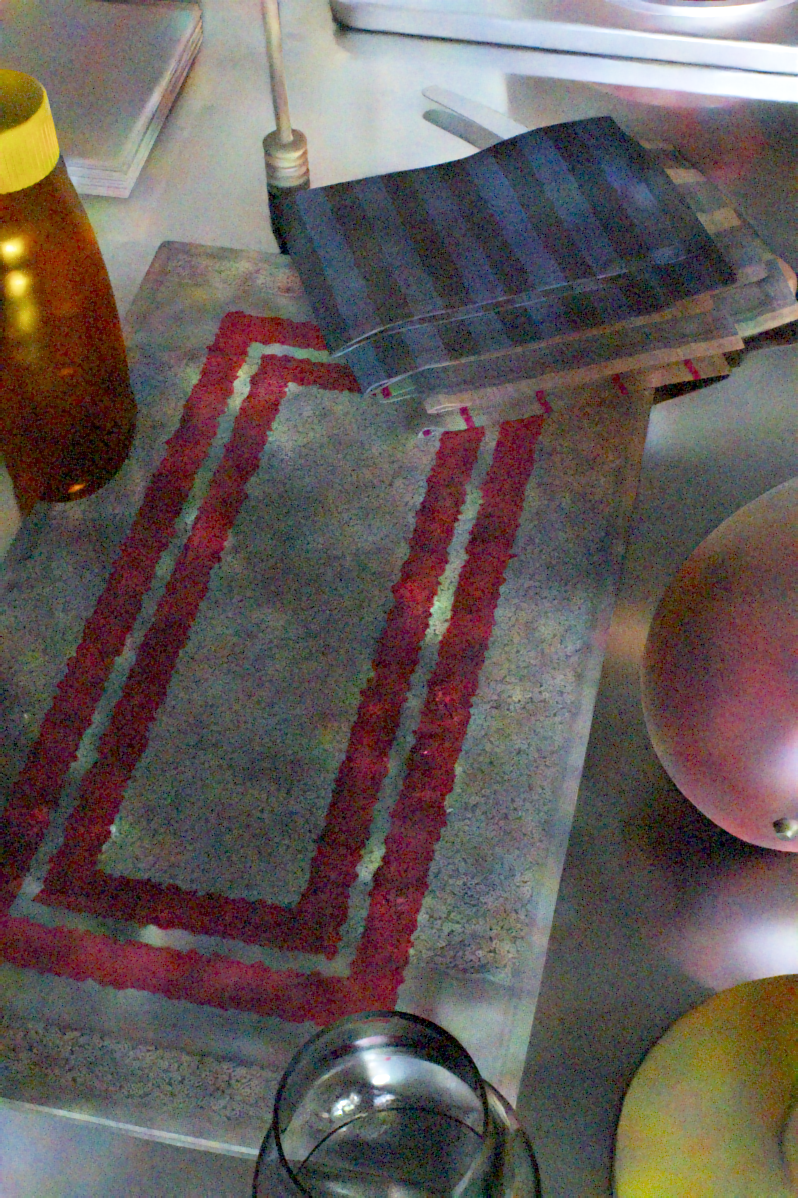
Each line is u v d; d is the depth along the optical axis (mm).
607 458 681
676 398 707
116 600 641
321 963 544
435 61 867
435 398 694
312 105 846
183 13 862
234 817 579
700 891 561
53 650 627
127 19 860
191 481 679
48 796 587
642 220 751
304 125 835
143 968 544
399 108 842
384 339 715
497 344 709
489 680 613
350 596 639
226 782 588
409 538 657
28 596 644
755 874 564
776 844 531
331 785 586
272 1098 516
